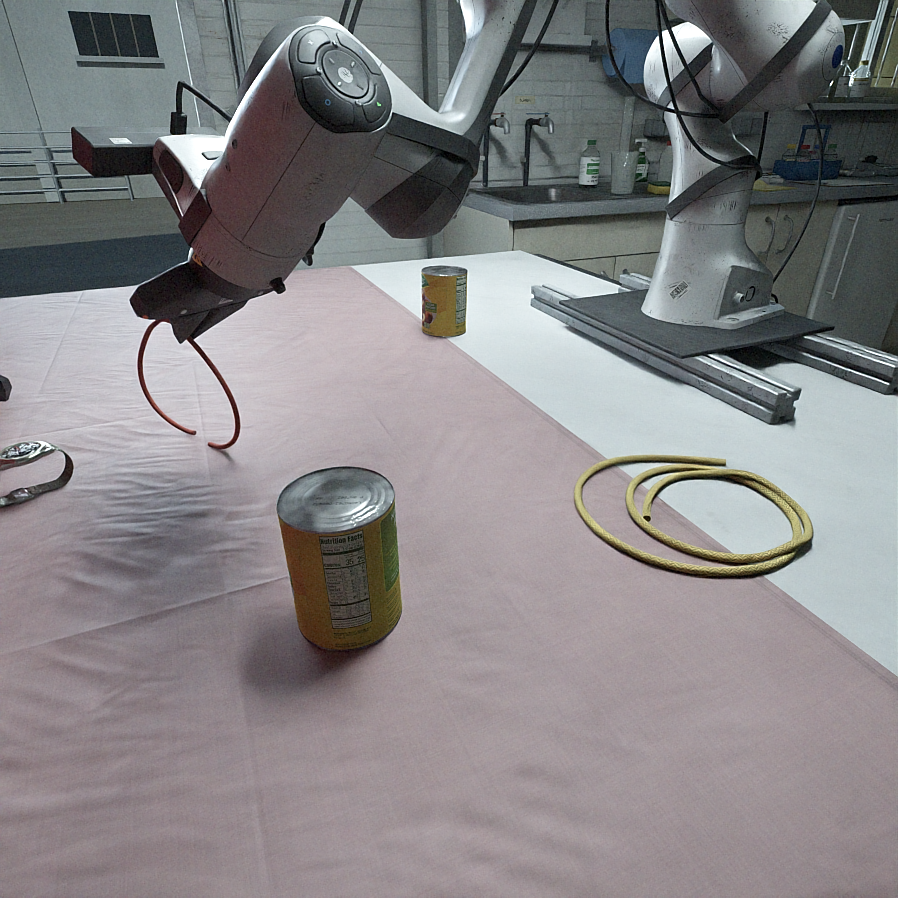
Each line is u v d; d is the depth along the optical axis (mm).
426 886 278
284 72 345
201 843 295
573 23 2212
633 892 275
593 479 591
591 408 737
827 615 429
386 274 1381
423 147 455
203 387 798
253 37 1942
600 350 922
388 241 2405
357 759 333
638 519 521
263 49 405
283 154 367
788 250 2369
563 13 2183
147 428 692
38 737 346
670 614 429
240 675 384
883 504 552
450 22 2070
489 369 854
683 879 280
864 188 2325
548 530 518
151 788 319
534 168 2422
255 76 403
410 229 489
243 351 922
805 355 859
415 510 545
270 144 366
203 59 1918
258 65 401
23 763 332
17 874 283
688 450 643
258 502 557
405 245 2438
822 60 680
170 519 534
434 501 558
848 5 2287
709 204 813
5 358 899
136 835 298
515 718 355
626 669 387
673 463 619
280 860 288
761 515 537
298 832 299
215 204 417
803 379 817
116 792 317
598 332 960
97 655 399
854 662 391
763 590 451
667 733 346
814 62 680
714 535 512
